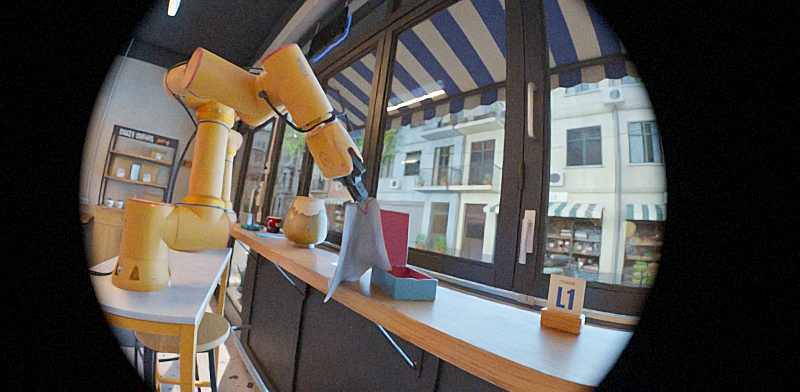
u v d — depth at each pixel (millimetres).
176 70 526
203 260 944
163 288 567
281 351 1459
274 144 2118
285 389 1322
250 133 2923
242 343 1975
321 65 1672
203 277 735
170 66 3231
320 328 1188
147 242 541
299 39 2175
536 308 546
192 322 464
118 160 2748
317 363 1160
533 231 572
